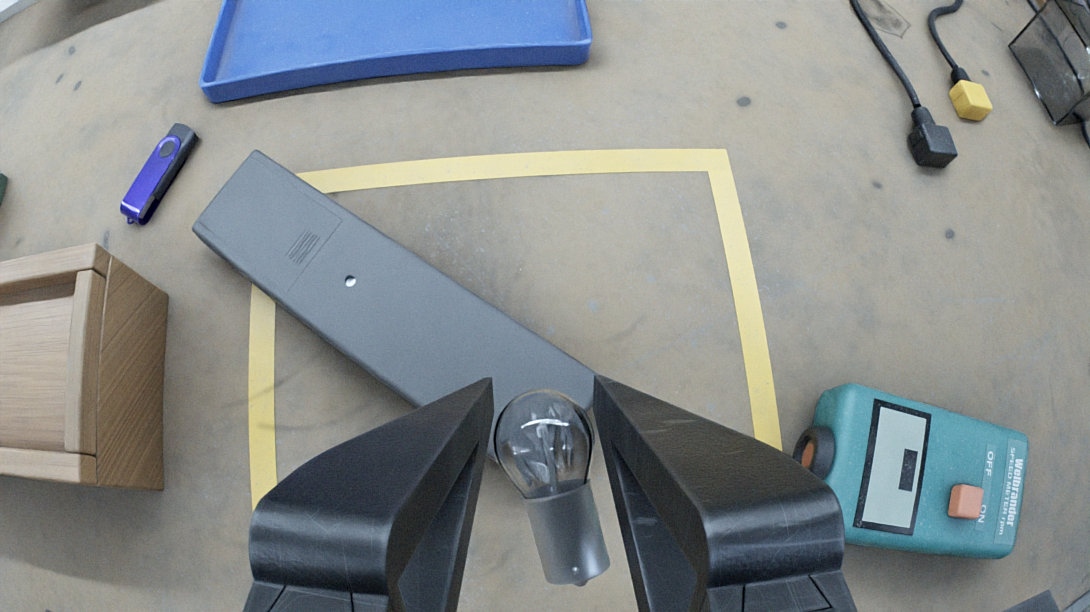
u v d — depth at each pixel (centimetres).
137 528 21.2
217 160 26.3
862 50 30.8
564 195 26.6
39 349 17.9
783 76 29.5
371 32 28.4
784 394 24.6
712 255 26.2
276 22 28.5
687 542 7.6
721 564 6.8
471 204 26.2
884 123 29.2
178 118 26.9
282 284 22.4
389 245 23.0
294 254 22.8
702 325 25.3
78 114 26.9
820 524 6.8
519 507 22.8
